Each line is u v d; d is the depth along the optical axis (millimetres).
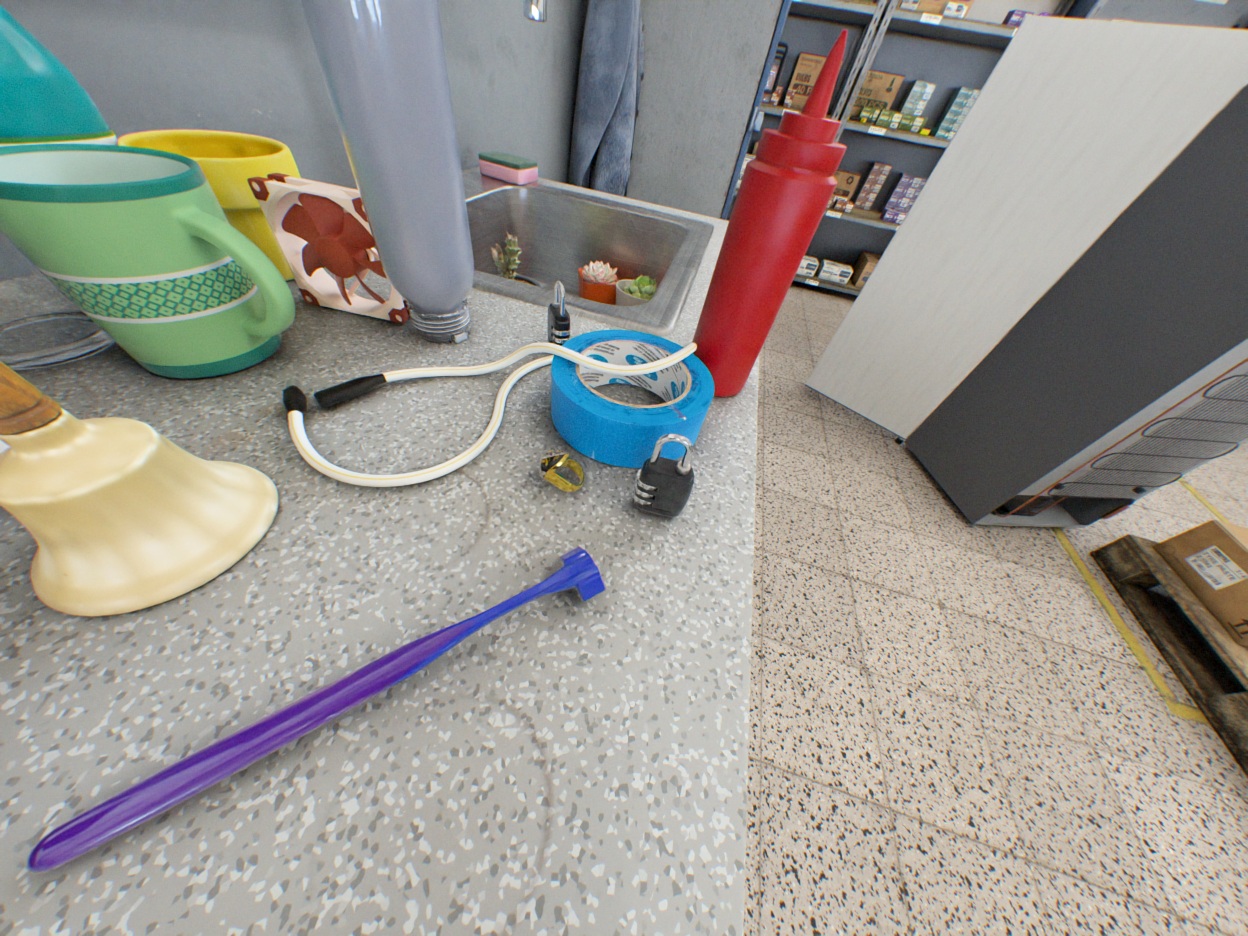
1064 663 1164
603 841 128
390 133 211
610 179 1156
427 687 151
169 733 132
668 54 1205
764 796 847
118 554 149
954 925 749
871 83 2492
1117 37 1000
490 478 228
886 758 929
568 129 1120
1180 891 830
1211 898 829
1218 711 1085
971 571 1361
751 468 265
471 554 193
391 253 257
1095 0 2007
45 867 105
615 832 130
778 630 1115
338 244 290
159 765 127
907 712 1007
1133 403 1071
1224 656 1103
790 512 1440
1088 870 834
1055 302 1257
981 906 773
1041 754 981
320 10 180
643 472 201
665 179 1429
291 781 128
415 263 261
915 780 906
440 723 144
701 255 564
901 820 850
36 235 181
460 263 277
